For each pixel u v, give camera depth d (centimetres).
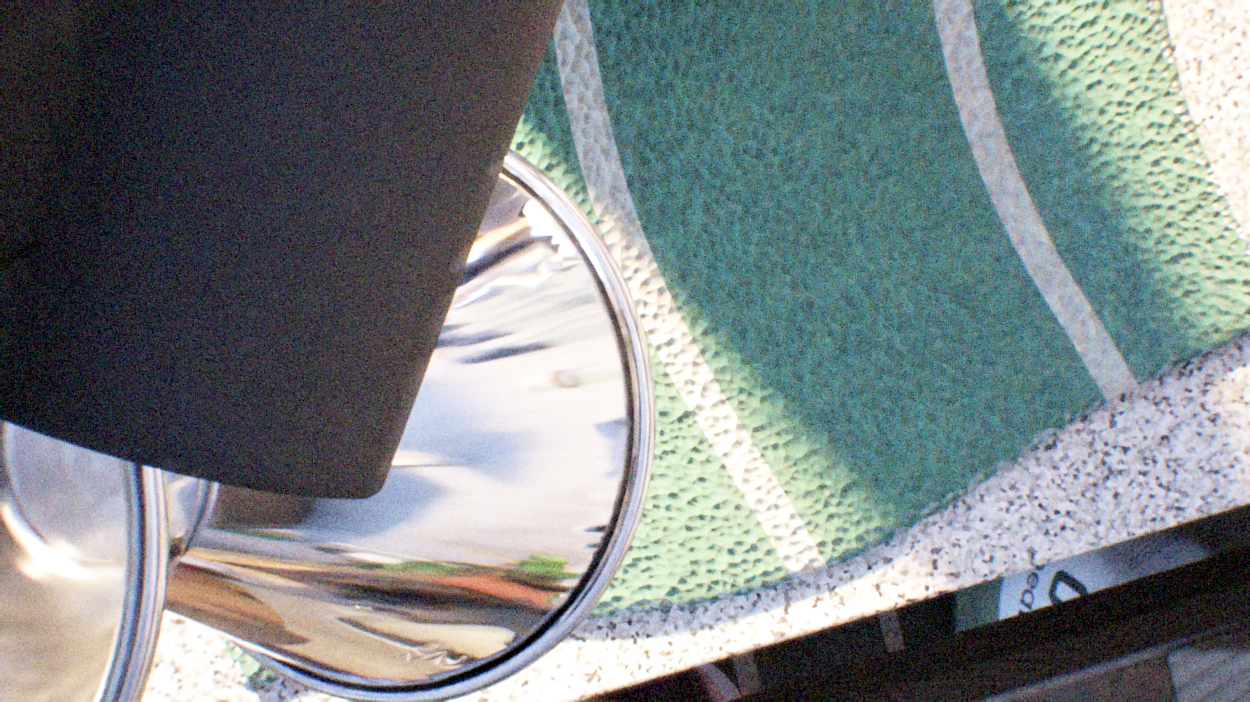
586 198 28.4
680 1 28.3
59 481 12.9
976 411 29.7
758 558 29.3
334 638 14.8
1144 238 29.9
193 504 11.6
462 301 14.6
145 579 9.2
